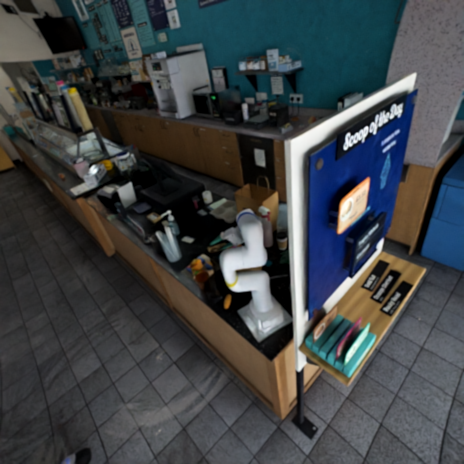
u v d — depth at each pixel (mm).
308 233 703
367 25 2364
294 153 580
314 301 892
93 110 6769
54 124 3711
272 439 1554
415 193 2185
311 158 585
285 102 3385
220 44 3651
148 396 1861
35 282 3034
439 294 2121
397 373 1723
